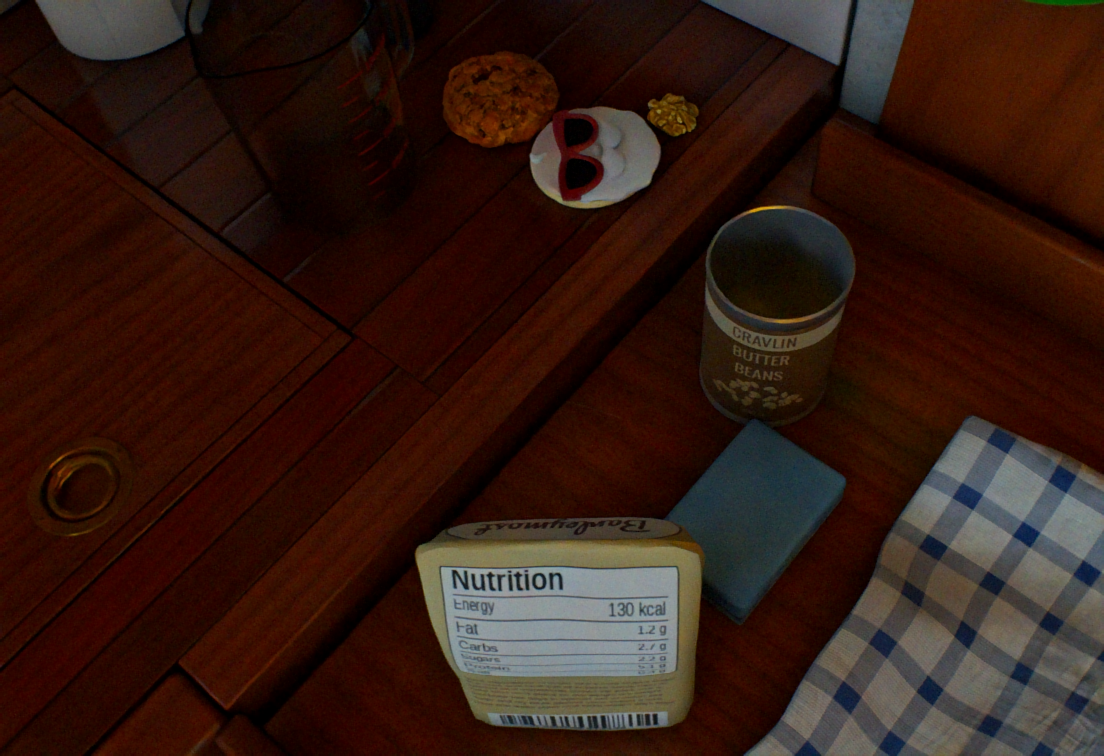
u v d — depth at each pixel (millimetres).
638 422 644
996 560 572
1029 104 604
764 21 752
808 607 578
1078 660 534
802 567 589
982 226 639
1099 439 616
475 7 796
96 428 629
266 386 635
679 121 710
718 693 557
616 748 547
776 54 748
